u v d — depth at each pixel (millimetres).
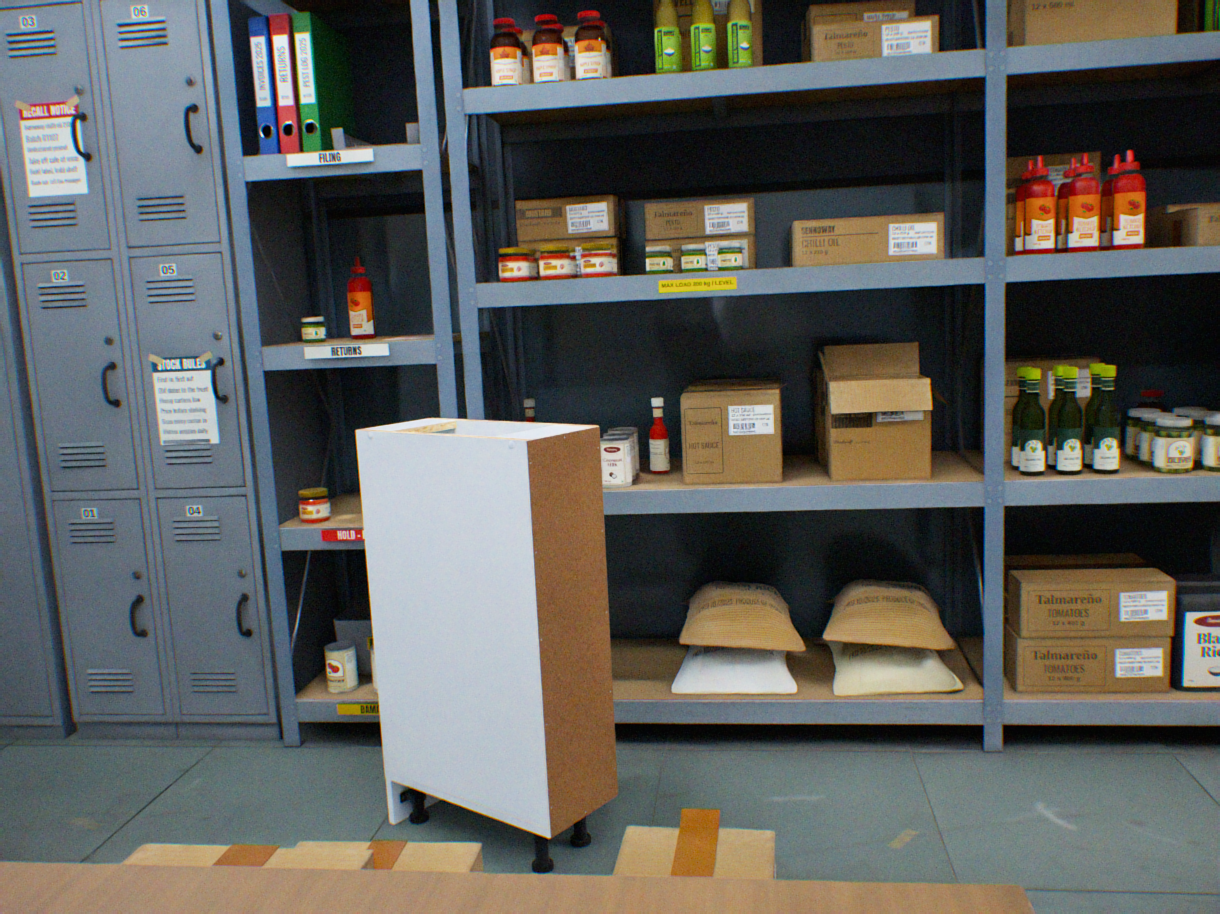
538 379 2863
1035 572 2442
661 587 2909
